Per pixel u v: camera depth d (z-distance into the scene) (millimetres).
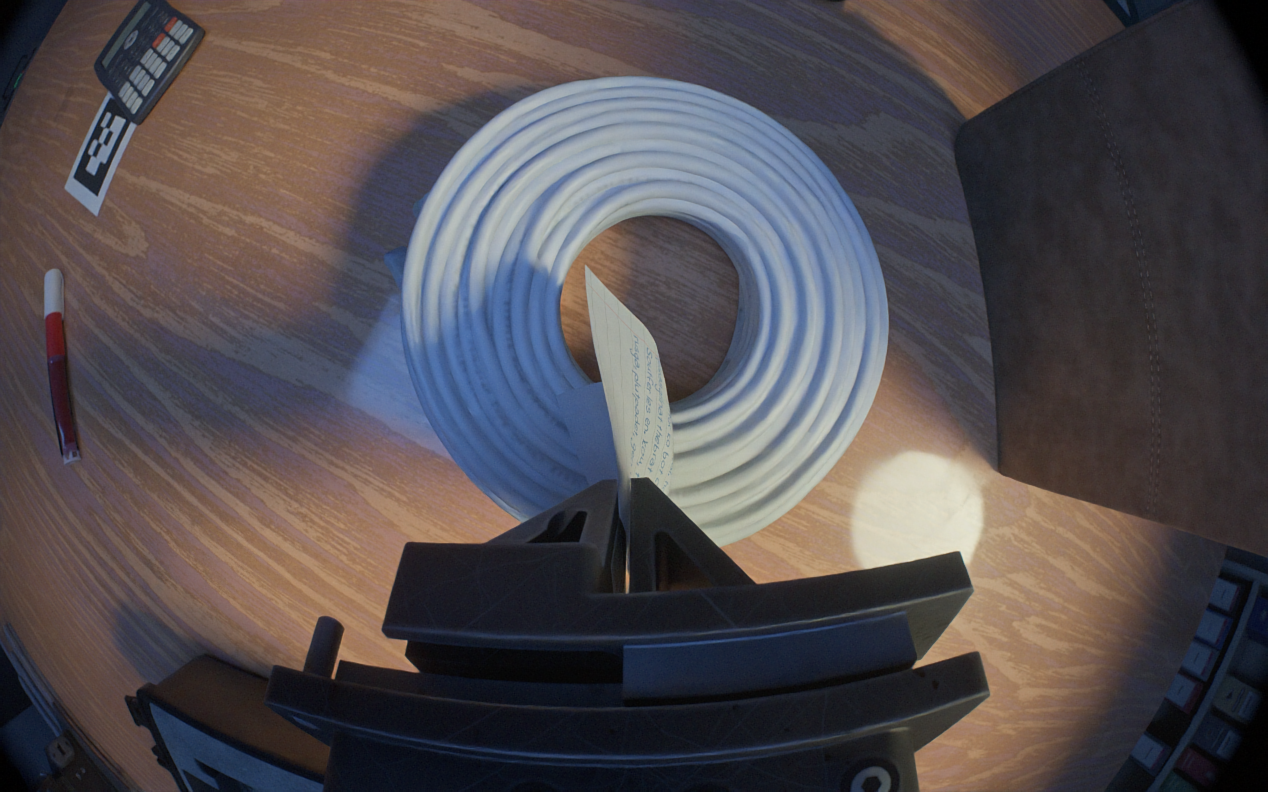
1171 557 262
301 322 217
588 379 183
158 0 177
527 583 74
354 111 213
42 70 174
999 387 231
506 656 75
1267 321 50
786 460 174
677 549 109
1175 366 107
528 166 162
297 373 218
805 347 171
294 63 209
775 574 234
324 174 214
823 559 235
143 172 204
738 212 171
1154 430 121
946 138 229
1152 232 107
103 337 208
